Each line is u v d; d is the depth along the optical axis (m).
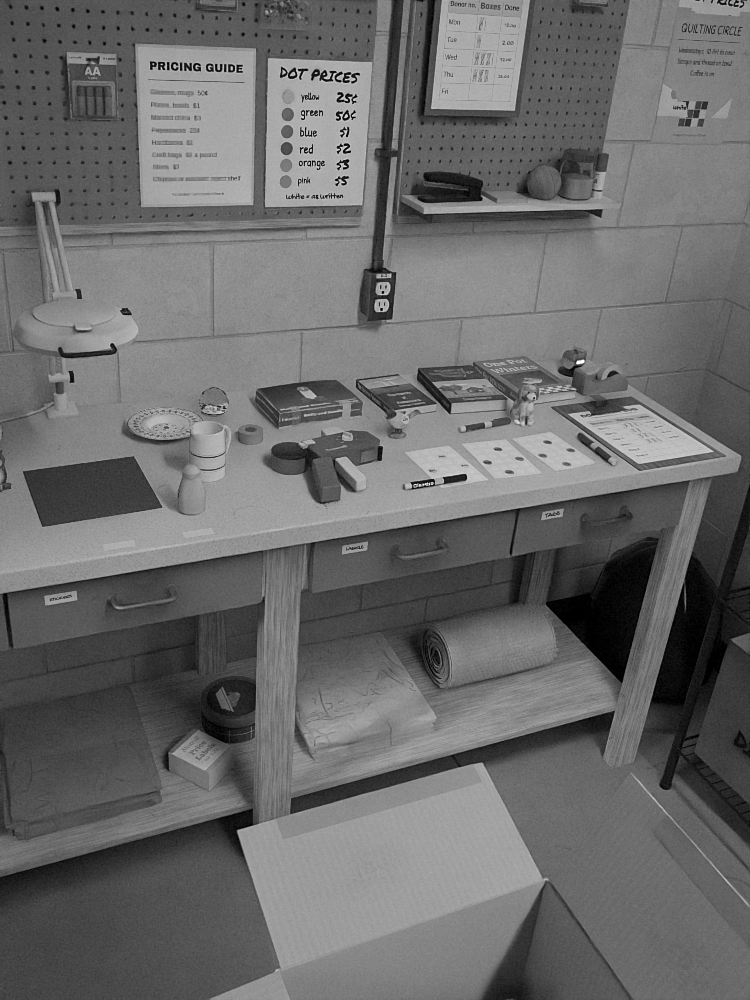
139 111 1.814
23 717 2.175
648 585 2.260
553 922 1.018
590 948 0.959
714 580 2.843
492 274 2.322
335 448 1.858
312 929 0.940
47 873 2.090
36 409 2.024
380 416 2.099
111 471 1.789
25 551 1.547
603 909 0.958
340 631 2.664
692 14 2.207
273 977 0.896
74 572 1.543
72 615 1.604
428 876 1.001
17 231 1.828
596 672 2.545
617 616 2.689
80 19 1.706
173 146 1.868
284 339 2.180
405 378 2.297
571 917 0.984
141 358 2.064
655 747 2.578
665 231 2.471
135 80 1.788
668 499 2.067
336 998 0.966
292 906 0.953
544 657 2.478
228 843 2.197
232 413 2.054
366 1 1.889
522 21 2.003
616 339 2.573
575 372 2.298
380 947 0.956
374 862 1.001
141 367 2.074
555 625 2.712
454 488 1.841
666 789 2.444
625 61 2.199
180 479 1.789
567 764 2.497
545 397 2.228
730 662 2.214
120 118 1.808
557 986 1.029
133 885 2.081
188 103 1.842
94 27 1.721
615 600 2.702
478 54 1.998
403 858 1.010
